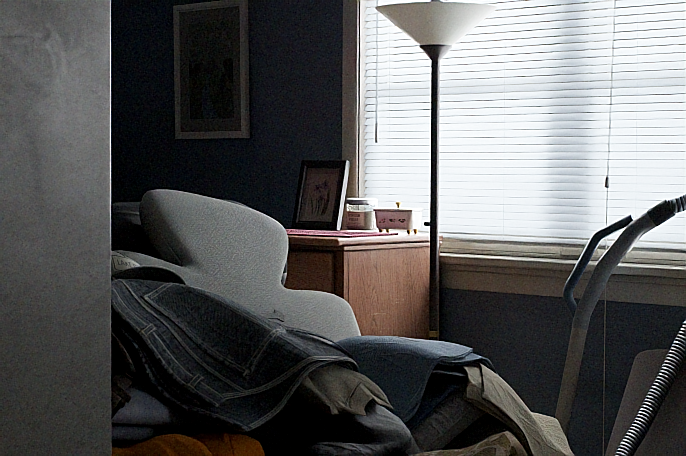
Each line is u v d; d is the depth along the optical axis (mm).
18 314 645
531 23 4220
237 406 2077
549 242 4190
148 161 5384
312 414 2183
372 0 4665
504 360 4289
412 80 4516
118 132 5501
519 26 4241
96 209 694
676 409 3513
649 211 3855
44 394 662
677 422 3493
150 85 5365
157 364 2035
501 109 4297
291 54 4861
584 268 3923
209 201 3221
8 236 638
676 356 3537
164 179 5324
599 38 4049
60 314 672
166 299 2191
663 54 3925
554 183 4180
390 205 4598
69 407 679
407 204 4554
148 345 2030
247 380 2122
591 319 4078
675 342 3557
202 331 2168
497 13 4293
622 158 4008
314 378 2222
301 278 4184
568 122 4138
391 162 4593
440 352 2779
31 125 650
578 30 4100
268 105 4942
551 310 4170
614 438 3638
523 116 4242
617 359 4023
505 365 4287
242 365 2138
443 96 4446
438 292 4384
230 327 2190
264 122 4958
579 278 3926
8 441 641
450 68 4419
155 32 5338
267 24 4935
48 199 662
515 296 4256
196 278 3027
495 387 2852
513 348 4266
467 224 4385
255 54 4979
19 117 642
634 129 3991
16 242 643
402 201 4557
